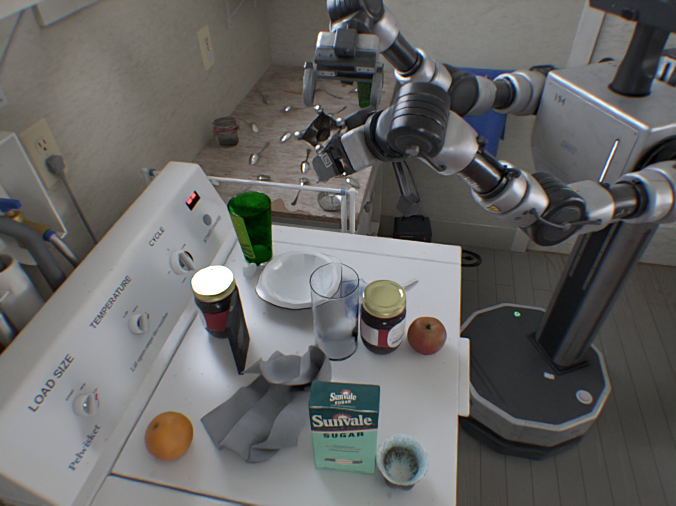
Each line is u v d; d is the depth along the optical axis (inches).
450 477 27.07
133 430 29.64
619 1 32.19
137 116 44.87
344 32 27.64
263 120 63.80
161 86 48.17
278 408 29.84
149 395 31.63
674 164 31.25
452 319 35.70
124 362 31.23
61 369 27.26
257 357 33.52
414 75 34.56
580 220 29.17
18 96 31.61
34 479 24.87
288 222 49.33
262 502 26.29
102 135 40.37
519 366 62.80
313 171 54.09
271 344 34.34
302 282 38.58
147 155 47.30
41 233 30.50
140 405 30.98
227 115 64.63
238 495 26.58
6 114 30.89
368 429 23.93
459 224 93.34
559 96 39.93
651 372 73.45
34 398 25.59
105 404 29.43
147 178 45.48
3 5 20.41
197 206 40.57
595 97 36.59
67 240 37.85
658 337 78.38
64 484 26.26
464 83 37.03
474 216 91.89
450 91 36.74
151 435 26.80
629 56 35.16
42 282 35.79
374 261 40.62
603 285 51.33
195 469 27.72
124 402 30.72
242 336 32.22
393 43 32.04
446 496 26.30
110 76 40.40
